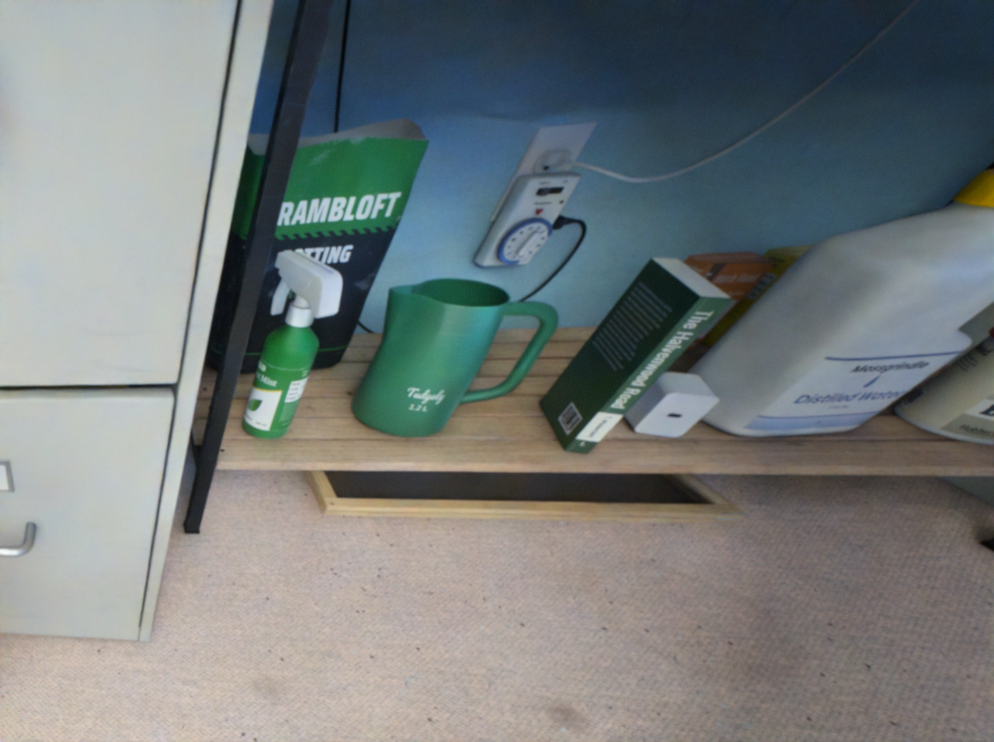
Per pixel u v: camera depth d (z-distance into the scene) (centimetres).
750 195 68.3
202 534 72.2
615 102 63.3
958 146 62.5
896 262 45.8
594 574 61.9
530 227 69.9
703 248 73.2
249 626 60.8
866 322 47.8
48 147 25.5
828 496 67.5
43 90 23.9
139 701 55.2
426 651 56.5
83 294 30.7
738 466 54.6
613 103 63.4
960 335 48.1
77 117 24.5
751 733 47.8
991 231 43.6
